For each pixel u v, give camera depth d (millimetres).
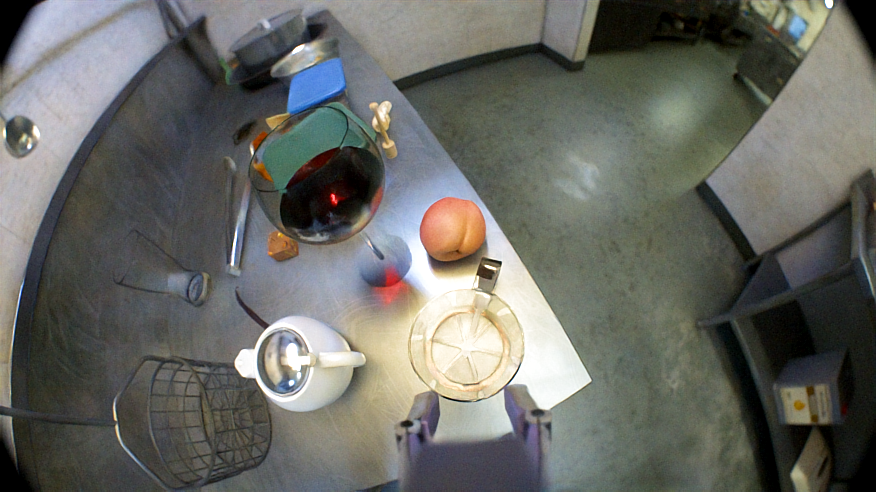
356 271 357
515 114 1500
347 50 661
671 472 646
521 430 99
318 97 409
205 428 275
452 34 1470
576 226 1162
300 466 255
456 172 405
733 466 541
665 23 1823
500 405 272
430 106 1606
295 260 376
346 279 354
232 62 905
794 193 532
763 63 1192
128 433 166
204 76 734
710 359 810
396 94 513
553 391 270
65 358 112
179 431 262
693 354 841
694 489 567
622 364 896
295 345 208
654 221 1123
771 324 598
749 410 637
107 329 210
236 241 381
